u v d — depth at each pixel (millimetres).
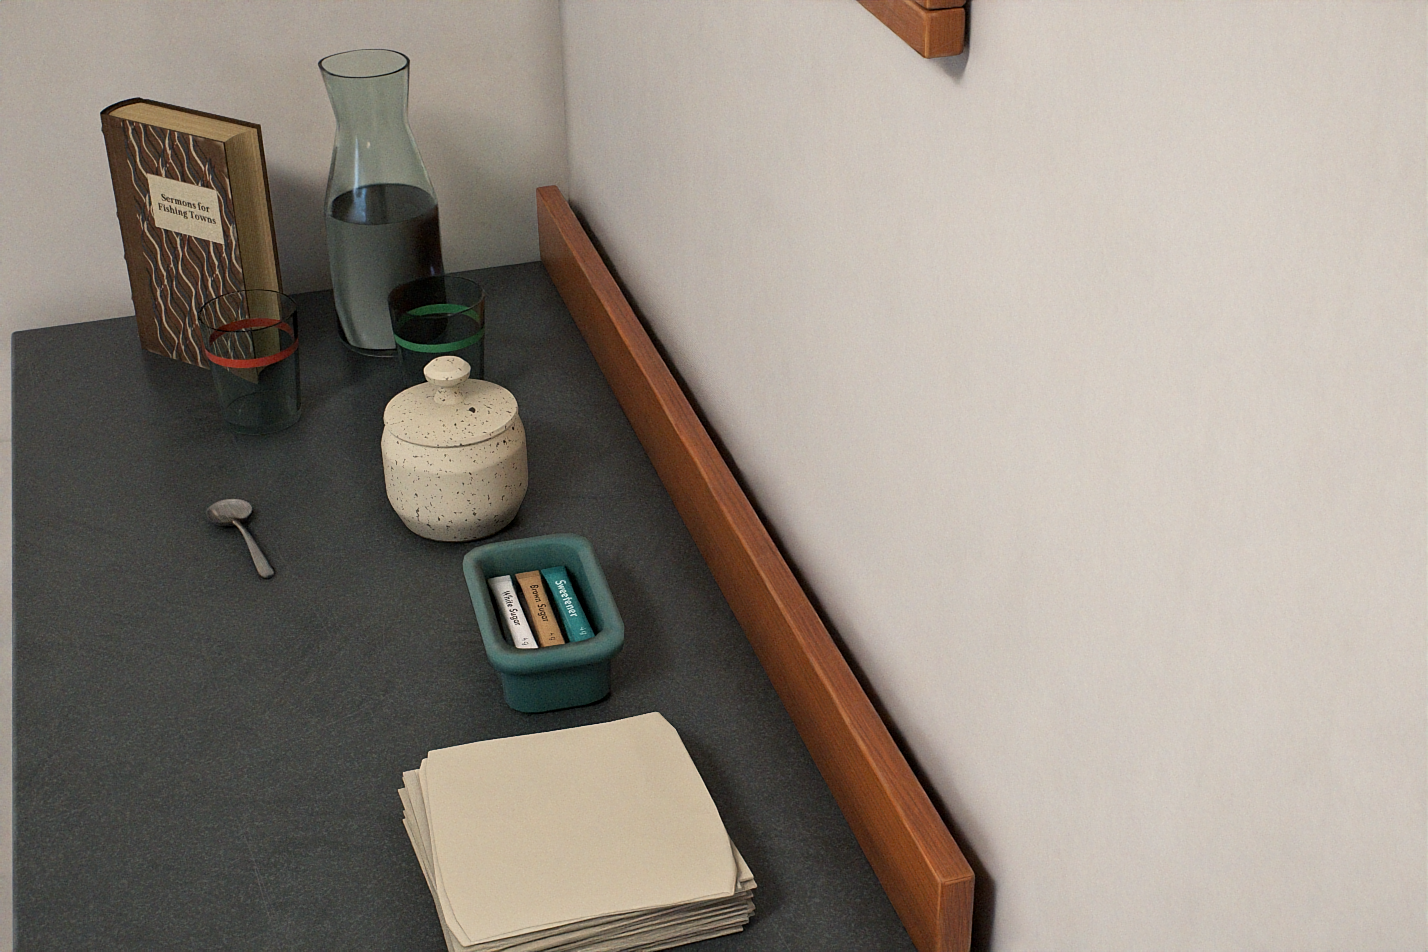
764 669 1282
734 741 1224
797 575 1307
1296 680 711
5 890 2028
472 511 1395
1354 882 695
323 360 1663
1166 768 824
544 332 1701
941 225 968
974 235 930
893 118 1007
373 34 1713
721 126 1311
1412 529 628
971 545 997
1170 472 779
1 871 2015
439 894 1059
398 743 1227
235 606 1356
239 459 1525
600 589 1277
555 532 1430
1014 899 1017
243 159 1559
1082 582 875
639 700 1261
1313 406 672
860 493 1153
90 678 1289
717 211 1354
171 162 1563
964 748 1053
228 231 1565
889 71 1002
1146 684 830
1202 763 792
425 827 1109
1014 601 954
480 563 1305
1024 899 1004
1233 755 766
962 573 1015
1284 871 742
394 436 1388
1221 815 783
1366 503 650
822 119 1113
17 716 1256
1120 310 798
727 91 1285
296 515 1455
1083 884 928
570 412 1581
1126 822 871
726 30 1265
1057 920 966
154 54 1668
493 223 1828
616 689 1271
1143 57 747
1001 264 905
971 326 951
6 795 1974
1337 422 659
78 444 1548
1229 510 739
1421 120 590
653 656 1300
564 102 1789
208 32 1672
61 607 1358
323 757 1216
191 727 1244
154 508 1466
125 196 1608
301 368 1651
